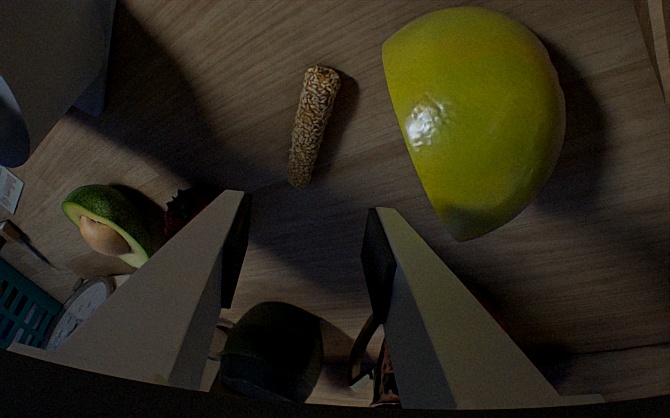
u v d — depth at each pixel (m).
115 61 0.255
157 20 0.222
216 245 0.087
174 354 0.055
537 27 0.168
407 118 0.138
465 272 0.315
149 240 0.376
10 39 0.171
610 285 0.277
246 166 0.296
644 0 0.099
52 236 0.526
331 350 0.510
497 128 0.130
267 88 0.239
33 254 0.623
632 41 0.155
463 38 0.135
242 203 0.113
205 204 0.311
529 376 0.059
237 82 0.242
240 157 0.291
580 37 0.164
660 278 0.255
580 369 0.348
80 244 0.509
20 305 0.966
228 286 0.093
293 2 0.195
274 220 0.336
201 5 0.208
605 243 0.249
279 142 0.269
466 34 0.135
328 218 0.314
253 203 0.327
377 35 0.196
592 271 0.272
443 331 0.068
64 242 0.525
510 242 0.276
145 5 0.216
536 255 0.278
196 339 0.068
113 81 0.269
